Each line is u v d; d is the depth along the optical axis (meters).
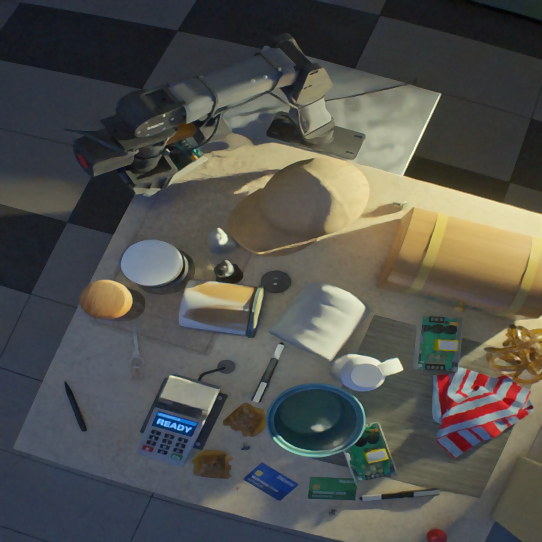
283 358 1.189
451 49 2.092
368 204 1.238
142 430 1.165
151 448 1.093
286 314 1.114
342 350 1.191
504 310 1.100
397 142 1.308
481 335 1.192
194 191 1.244
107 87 2.078
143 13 2.129
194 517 1.837
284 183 1.142
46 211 2.005
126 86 2.078
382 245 1.224
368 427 1.157
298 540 1.821
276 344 1.194
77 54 2.103
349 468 1.152
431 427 1.163
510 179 2.009
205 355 1.190
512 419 1.151
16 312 1.950
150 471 1.155
